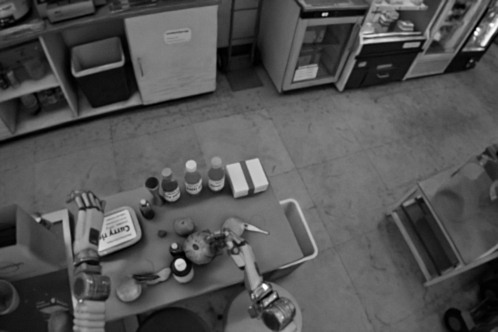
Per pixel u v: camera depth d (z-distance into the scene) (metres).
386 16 2.352
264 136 2.352
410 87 2.908
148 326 1.045
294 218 1.613
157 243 0.943
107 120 2.266
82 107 2.160
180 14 1.746
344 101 2.664
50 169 1.988
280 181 2.160
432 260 1.850
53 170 1.987
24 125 2.016
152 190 0.911
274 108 2.517
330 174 2.239
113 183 1.999
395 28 2.582
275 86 2.656
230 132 2.335
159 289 0.870
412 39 2.401
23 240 0.680
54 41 1.769
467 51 2.889
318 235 1.978
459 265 1.724
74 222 0.941
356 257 1.923
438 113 2.763
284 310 0.734
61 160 2.037
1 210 0.694
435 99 2.870
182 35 1.877
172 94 2.272
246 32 2.667
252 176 1.055
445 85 3.027
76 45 2.117
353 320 1.708
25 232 0.703
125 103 2.222
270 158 2.252
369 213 2.105
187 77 2.189
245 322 1.098
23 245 0.670
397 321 1.721
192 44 1.965
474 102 2.959
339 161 2.311
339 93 2.711
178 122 2.330
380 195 2.193
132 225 0.916
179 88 2.248
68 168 2.012
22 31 1.453
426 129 2.621
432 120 2.697
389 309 1.759
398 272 1.894
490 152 1.815
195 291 0.881
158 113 2.355
